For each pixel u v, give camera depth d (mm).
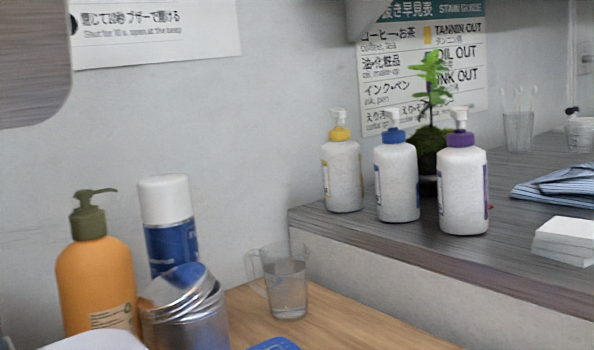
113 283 545
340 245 790
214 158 812
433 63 812
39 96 446
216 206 822
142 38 726
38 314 684
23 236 664
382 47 996
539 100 1339
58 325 700
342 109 811
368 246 739
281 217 898
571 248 556
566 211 730
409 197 746
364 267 754
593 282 515
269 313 739
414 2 1035
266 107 859
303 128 907
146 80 738
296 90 891
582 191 730
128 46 716
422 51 1062
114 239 571
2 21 404
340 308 732
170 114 764
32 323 681
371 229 741
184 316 552
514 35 1248
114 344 441
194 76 780
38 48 428
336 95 944
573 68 1303
